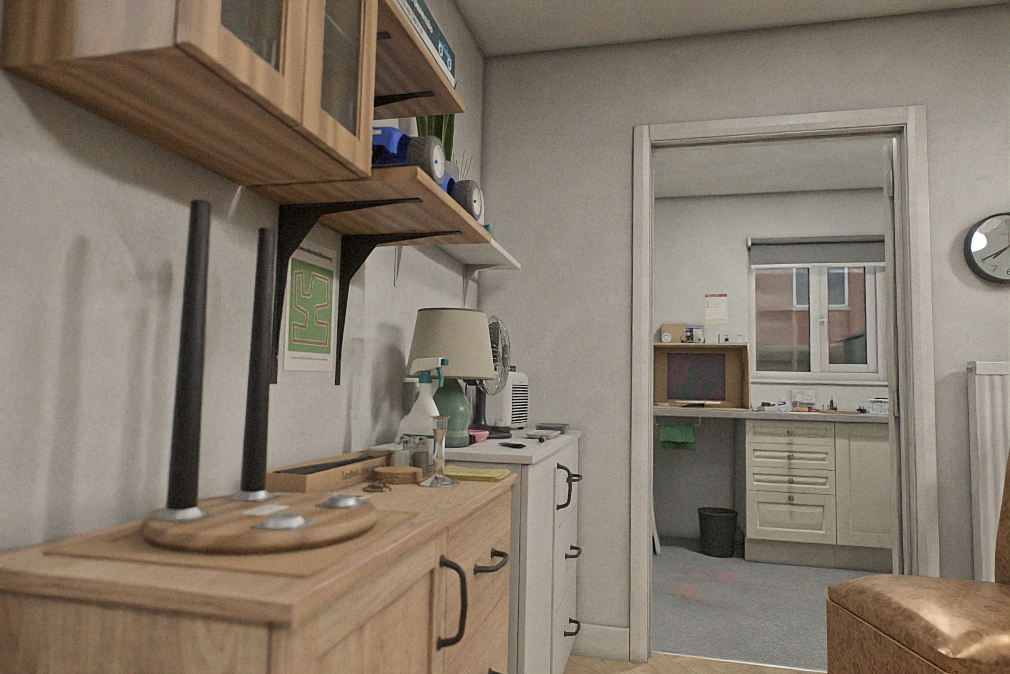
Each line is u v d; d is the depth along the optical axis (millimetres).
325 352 1464
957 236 2281
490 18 2477
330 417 1490
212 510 858
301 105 890
